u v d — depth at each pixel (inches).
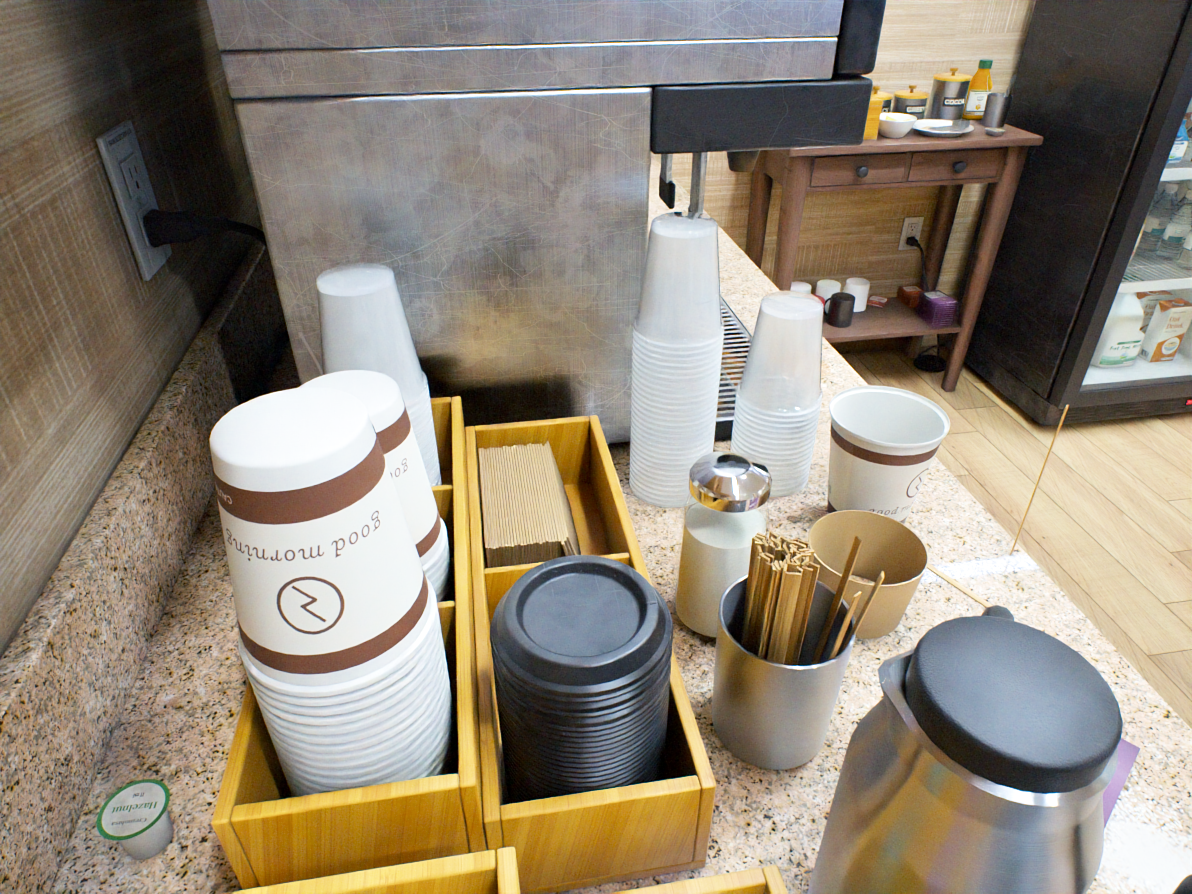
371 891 12.25
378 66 21.49
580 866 15.99
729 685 18.03
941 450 94.74
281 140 22.10
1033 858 11.09
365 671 13.32
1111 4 81.02
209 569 24.79
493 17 21.30
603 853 15.86
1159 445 95.46
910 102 91.91
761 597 17.09
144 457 23.06
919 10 92.28
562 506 23.14
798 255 106.83
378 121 22.24
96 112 23.78
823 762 18.95
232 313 32.31
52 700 17.16
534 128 23.02
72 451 20.59
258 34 20.64
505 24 21.44
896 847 11.99
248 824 13.53
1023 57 94.24
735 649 17.25
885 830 12.14
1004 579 24.25
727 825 17.63
